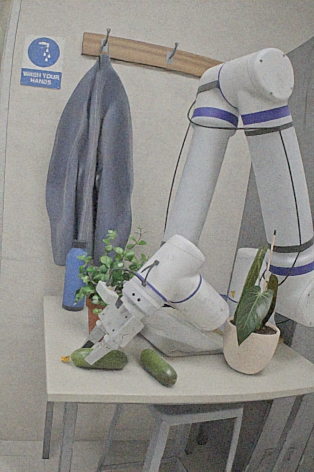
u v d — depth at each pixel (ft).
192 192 2.956
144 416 5.318
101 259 3.134
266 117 2.426
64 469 2.736
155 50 4.026
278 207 2.705
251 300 2.731
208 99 2.810
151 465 2.783
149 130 4.315
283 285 2.953
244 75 2.338
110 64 3.841
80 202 4.103
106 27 3.950
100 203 4.082
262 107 2.404
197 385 2.653
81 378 2.590
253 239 4.438
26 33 3.865
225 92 2.638
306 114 3.363
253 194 4.485
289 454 4.040
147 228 4.612
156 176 4.462
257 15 4.088
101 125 4.143
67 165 4.114
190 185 2.963
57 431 5.191
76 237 4.280
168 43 4.076
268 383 2.746
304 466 4.171
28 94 4.048
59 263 4.262
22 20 3.815
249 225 4.543
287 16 4.142
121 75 4.118
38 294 4.645
